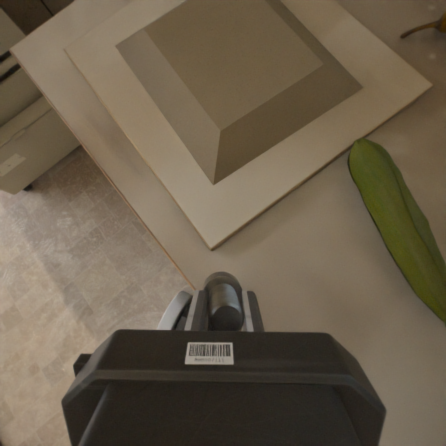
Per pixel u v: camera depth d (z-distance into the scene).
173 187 0.272
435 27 0.277
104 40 0.317
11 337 1.165
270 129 0.263
